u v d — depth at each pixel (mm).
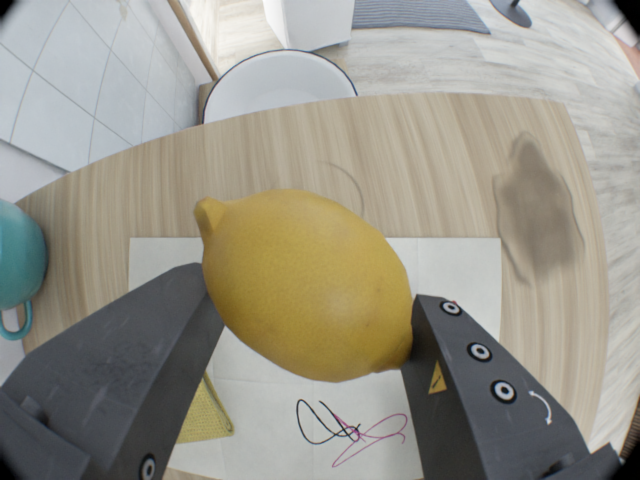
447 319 79
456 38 1181
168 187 169
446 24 1183
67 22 204
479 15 1212
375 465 146
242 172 169
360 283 61
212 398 148
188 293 74
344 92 706
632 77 1229
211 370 155
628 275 1019
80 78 270
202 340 76
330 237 63
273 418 151
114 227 166
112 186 170
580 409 144
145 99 483
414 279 160
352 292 60
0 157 151
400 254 161
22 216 129
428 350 74
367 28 1183
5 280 104
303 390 153
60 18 185
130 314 61
